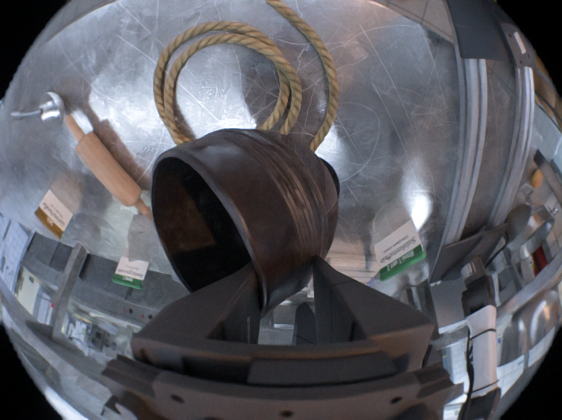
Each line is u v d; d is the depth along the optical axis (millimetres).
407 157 280
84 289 1368
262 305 101
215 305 62
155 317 51
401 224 387
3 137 176
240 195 90
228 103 238
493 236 339
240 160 101
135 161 298
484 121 187
